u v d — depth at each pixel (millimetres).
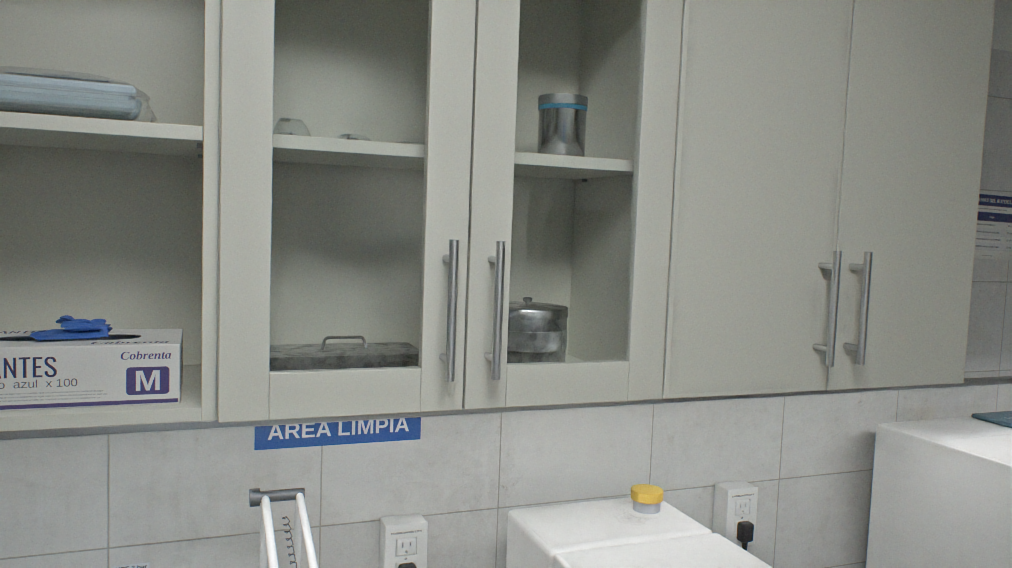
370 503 1266
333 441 1235
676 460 1473
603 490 1421
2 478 1075
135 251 1104
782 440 1560
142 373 890
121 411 864
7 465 1076
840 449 1617
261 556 1094
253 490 1072
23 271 1057
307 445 1221
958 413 1732
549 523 1209
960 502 1385
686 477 1484
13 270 1052
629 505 1300
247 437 1188
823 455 1602
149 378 893
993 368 1760
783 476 1569
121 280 1100
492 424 1331
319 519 1238
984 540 1342
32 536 1094
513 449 1350
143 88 1090
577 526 1201
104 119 837
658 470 1460
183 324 1134
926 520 1449
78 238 1077
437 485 1305
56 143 987
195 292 1137
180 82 1106
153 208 1107
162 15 1091
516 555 1225
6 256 1048
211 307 888
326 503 1240
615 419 1418
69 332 903
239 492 1191
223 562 1191
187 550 1170
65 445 1100
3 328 1054
